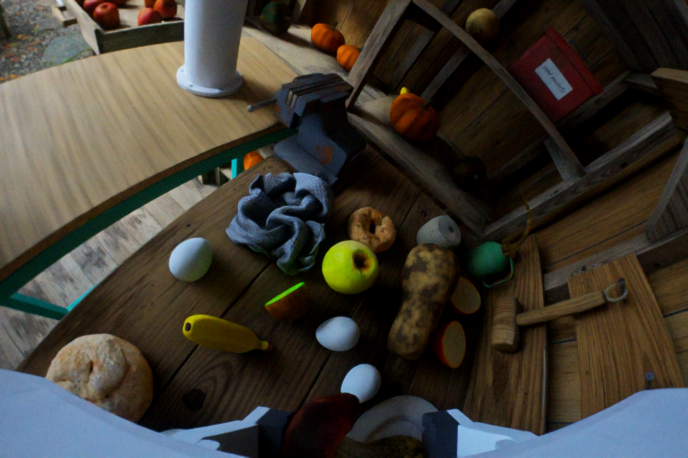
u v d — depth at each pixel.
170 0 0.399
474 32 0.372
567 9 0.450
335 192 0.400
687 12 0.143
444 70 0.690
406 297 0.319
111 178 0.176
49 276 0.427
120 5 0.342
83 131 0.163
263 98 0.378
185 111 0.271
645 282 0.210
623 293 0.212
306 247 0.301
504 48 0.610
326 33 0.590
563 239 0.477
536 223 0.602
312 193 0.306
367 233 0.357
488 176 0.946
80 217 0.142
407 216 0.479
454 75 0.737
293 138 0.384
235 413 0.174
